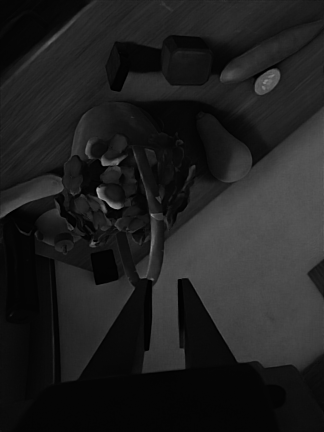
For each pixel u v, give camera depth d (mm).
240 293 529
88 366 92
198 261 592
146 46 444
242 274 547
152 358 516
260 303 508
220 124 538
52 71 394
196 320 129
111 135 377
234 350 479
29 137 416
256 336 480
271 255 548
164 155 373
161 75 475
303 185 598
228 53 512
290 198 594
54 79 400
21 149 417
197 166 589
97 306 616
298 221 564
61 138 440
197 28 468
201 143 569
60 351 590
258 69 507
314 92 640
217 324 512
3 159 410
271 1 504
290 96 616
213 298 541
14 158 417
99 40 408
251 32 514
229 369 53
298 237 548
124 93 459
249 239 579
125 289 615
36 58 377
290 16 534
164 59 443
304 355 441
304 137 654
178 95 504
